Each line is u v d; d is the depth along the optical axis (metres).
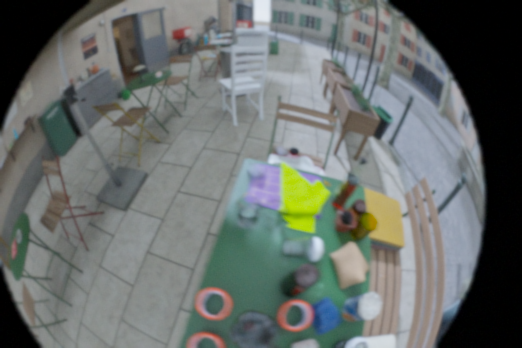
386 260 0.816
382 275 0.763
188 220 1.505
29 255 1.139
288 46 6.330
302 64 4.259
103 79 2.336
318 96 2.877
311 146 2.020
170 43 4.183
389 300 0.672
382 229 0.827
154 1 2.437
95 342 0.831
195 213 1.542
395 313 0.616
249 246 0.639
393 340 0.476
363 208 0.613
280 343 0.447
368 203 0.927
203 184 1.714
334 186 0.785
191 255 1.336
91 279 1.158
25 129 1.216
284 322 0.447
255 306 0.522
